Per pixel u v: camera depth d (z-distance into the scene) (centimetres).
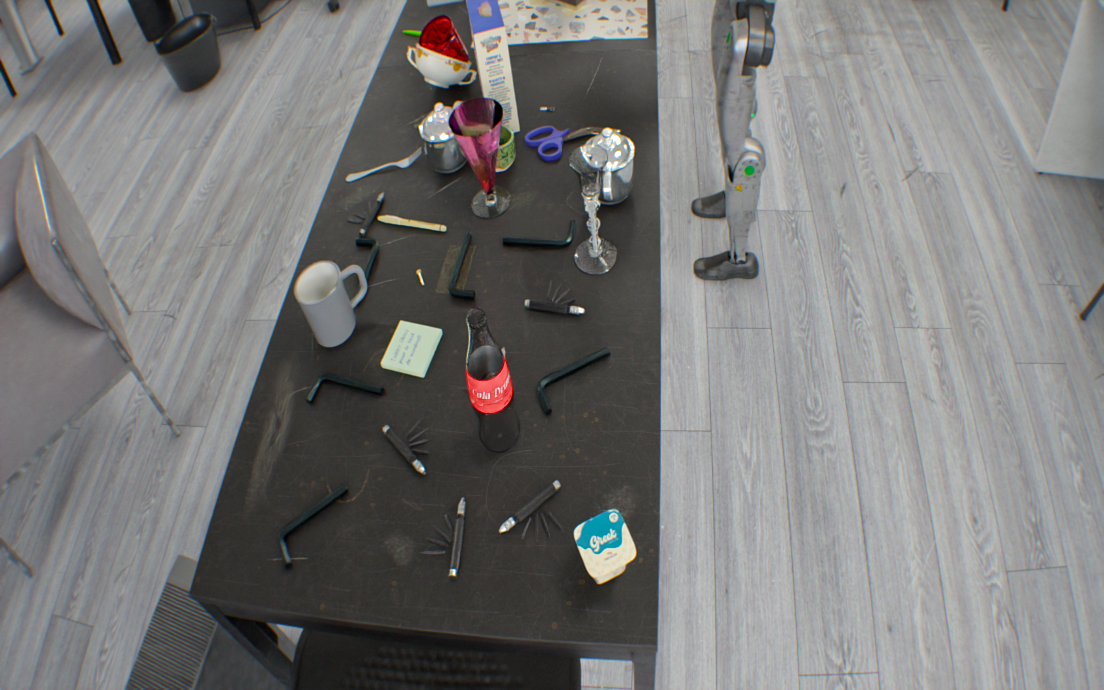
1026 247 205.7
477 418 102.4
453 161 130.3
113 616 171.2
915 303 198.7
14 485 200.1
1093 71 191.0
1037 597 145.6
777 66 270.9
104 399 215.9
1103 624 137.8
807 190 229.5
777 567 161.5
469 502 95.1
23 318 168.8
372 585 89.9
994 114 244.6
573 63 150.1
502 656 109.5
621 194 120.6
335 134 278.9
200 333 226.5
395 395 106.4
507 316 112.3
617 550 83.5
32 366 161.7
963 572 153.0
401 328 112.5
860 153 237.5
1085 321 186.7
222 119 301.3
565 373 103.9
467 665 109.8
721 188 234.0
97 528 187.7
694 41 286.0
